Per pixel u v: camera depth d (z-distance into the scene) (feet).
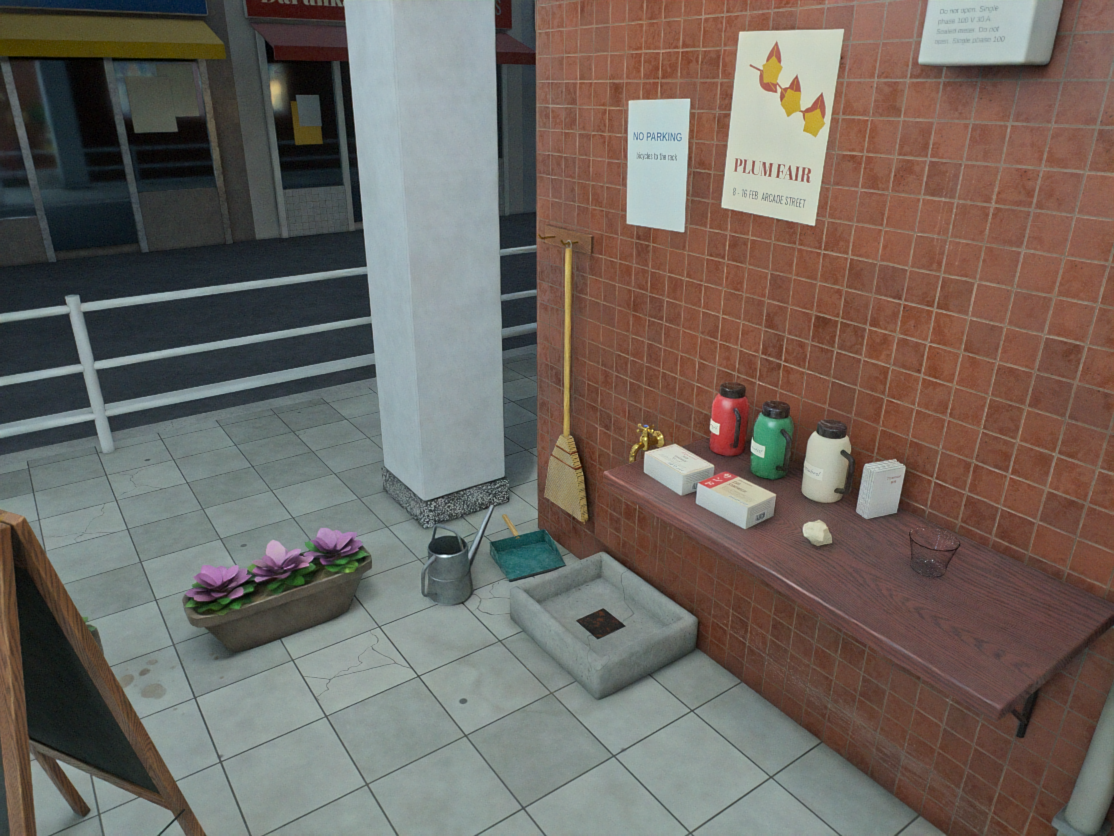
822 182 5.987
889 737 6.643
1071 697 5.293
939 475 5.733
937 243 5.361
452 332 10.066
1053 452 5.041
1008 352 5.134
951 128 5.112
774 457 6.382
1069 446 4.953
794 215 6.258
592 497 9.554
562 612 8.885
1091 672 5.148
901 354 5.768
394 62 8.564
